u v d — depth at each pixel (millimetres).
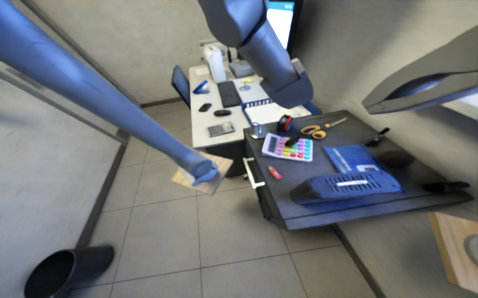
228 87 1018
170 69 1939
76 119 1299
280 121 491
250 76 1140
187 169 309
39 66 109
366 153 406
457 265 238
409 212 455
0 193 775
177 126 1945
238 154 850
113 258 996
